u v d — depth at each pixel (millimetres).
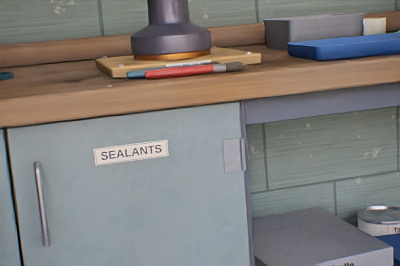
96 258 1130
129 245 1142
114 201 1121
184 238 1167
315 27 1512
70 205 1102
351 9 1910
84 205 1109
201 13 1793
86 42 1694
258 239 1572
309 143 1945
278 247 1512
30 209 1085
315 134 1946
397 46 1257
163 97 1083
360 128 1983
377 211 1895
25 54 1659
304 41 1386
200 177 1156
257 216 1940
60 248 1110
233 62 1165
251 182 1916
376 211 1896
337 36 1536
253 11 1831
